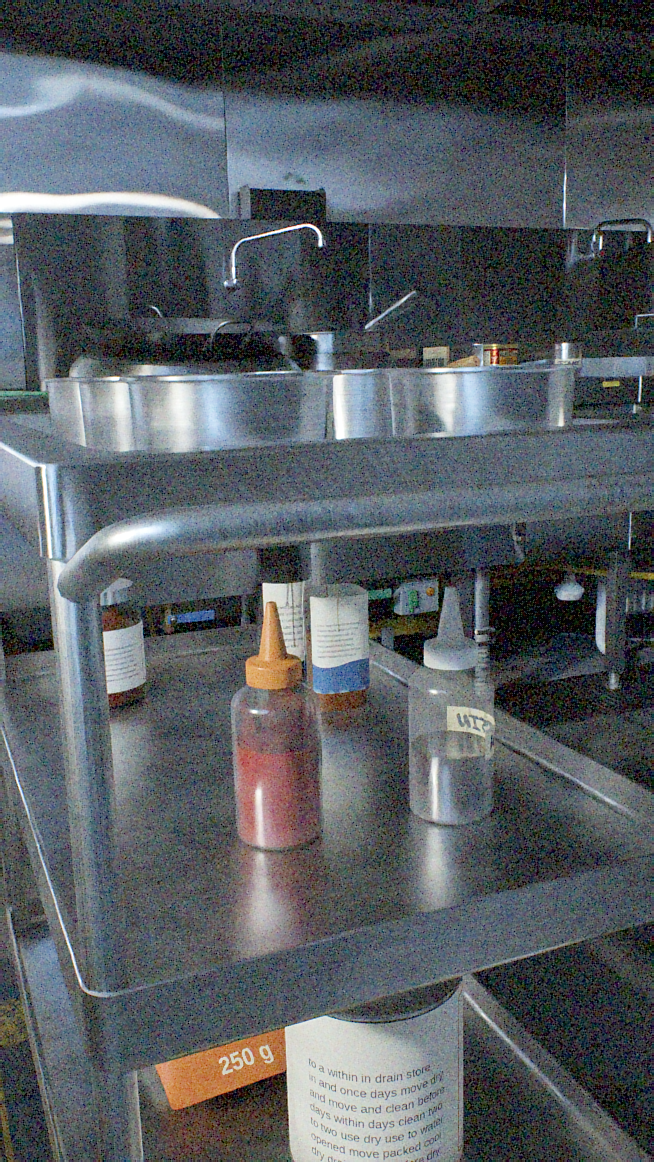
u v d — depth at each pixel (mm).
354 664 1049
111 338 2212
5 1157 1113
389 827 795
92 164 2736
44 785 896
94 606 506
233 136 2869
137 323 2540
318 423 599
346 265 2946
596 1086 1196
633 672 2774
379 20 2974
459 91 3110
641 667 2820
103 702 518
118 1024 545
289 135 2930
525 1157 871
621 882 670
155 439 587
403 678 1157
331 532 469
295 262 2884
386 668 1197
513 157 3221
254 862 745
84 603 501
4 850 1223
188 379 561
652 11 3197
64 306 2662
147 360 2200
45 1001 1108
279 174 2939
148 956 629
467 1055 1002
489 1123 911
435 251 3048
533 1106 931
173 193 2833
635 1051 1255
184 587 2065
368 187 3051
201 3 2773
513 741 952
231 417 569
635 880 674
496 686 2686
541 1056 965
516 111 3197
